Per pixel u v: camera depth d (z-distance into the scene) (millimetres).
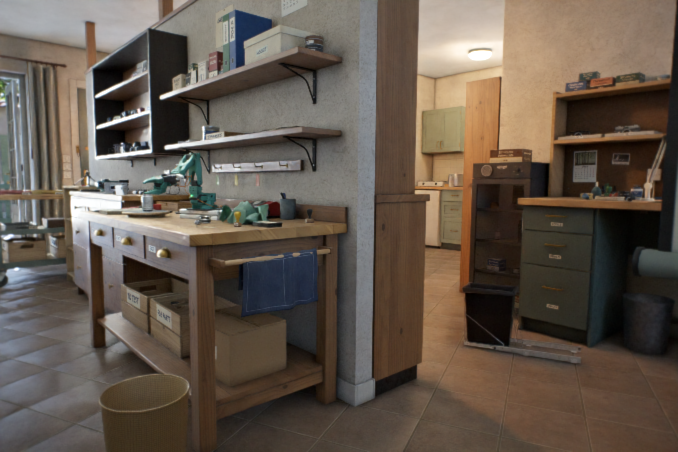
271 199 2365
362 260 1937
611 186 3080
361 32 1836
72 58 5705
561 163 3269
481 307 2671
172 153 2986
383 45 1923
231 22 2144
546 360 2492
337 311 2024
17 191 4167
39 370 2309
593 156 3152
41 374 2262
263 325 1843
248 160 2512
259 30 2202
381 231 2001
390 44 1951
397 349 2134
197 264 1539
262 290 1618
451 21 4705
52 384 2152
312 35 1848
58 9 4459
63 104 5678
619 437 1738
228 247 1633
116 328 2444
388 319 2076
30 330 2923
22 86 5472
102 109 3860
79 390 2093
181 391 1525
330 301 1949
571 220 2711
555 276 2799
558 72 3310
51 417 1853
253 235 1639
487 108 3741
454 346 2695
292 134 1889
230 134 2352
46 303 3568
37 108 5476
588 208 2638
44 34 5227
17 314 3268
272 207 2174
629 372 2346
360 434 1745
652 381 2236
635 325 2621
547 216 2781
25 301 3620
